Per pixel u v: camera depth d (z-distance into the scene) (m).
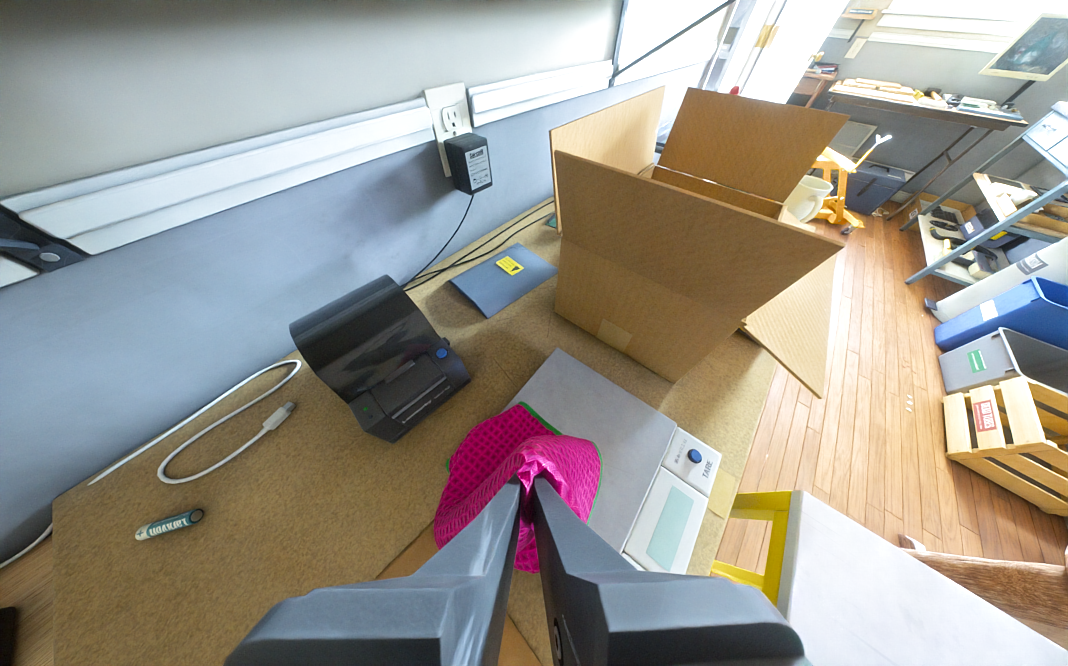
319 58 0.249
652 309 0.295
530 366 0.372
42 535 0.265
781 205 0.372
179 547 0.243
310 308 0.372
